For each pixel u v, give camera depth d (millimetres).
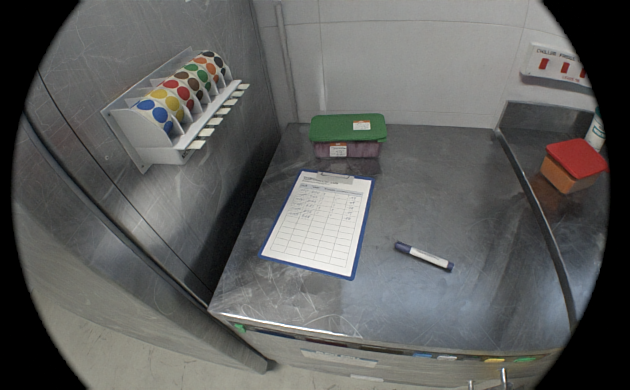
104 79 314
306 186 742
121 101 343
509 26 646
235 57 656
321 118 835
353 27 747
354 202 682
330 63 841
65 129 270
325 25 757
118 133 344
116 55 326
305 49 821
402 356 537
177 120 362
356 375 899
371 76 847
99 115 314
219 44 578
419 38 732
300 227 643
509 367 524
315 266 566
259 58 802
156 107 336
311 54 830
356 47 788
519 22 629
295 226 647
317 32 776
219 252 649
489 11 633
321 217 659
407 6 676
